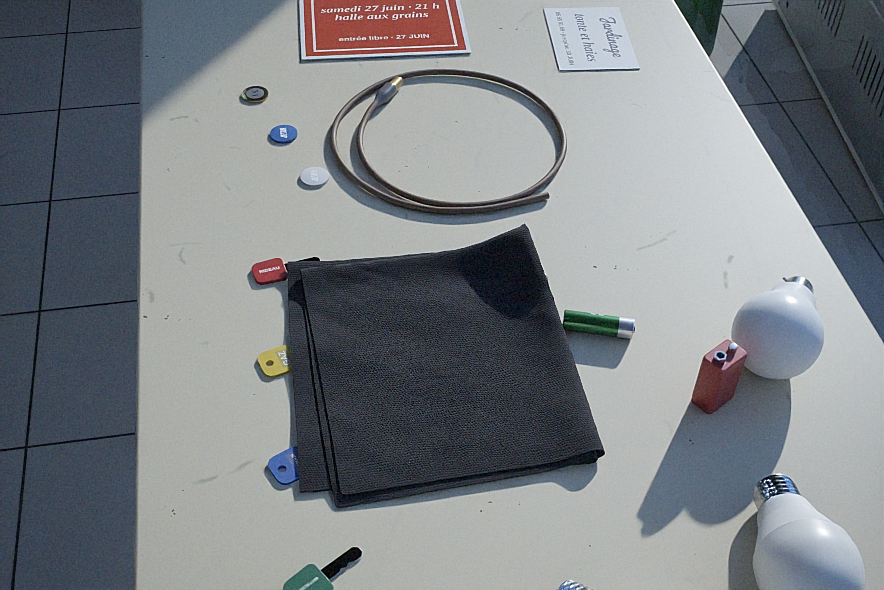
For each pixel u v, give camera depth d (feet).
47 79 8.036
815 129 7.836
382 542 2.177
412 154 3.027
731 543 2.194
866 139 7.284
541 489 2.273
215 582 2.108
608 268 2.733
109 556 5.327
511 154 3.038
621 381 2.480
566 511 2.237
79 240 6.861
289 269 2.673
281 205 2.868
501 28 3.478
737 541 2.198
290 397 2.426
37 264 6.705
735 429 2.393
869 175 7.281
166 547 2.158
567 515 2.231
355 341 2.523
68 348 6.242
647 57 3.384
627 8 3.578
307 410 2.391
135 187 7.224
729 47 8.542
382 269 2.670
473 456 2.309
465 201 2.896
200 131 3.076
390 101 3.195
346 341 2.521
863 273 6.822
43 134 7.588
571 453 2.306
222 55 3.337
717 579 2.138
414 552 2.163
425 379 2.451
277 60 3.326
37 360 6.175
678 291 2.683
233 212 2.844
